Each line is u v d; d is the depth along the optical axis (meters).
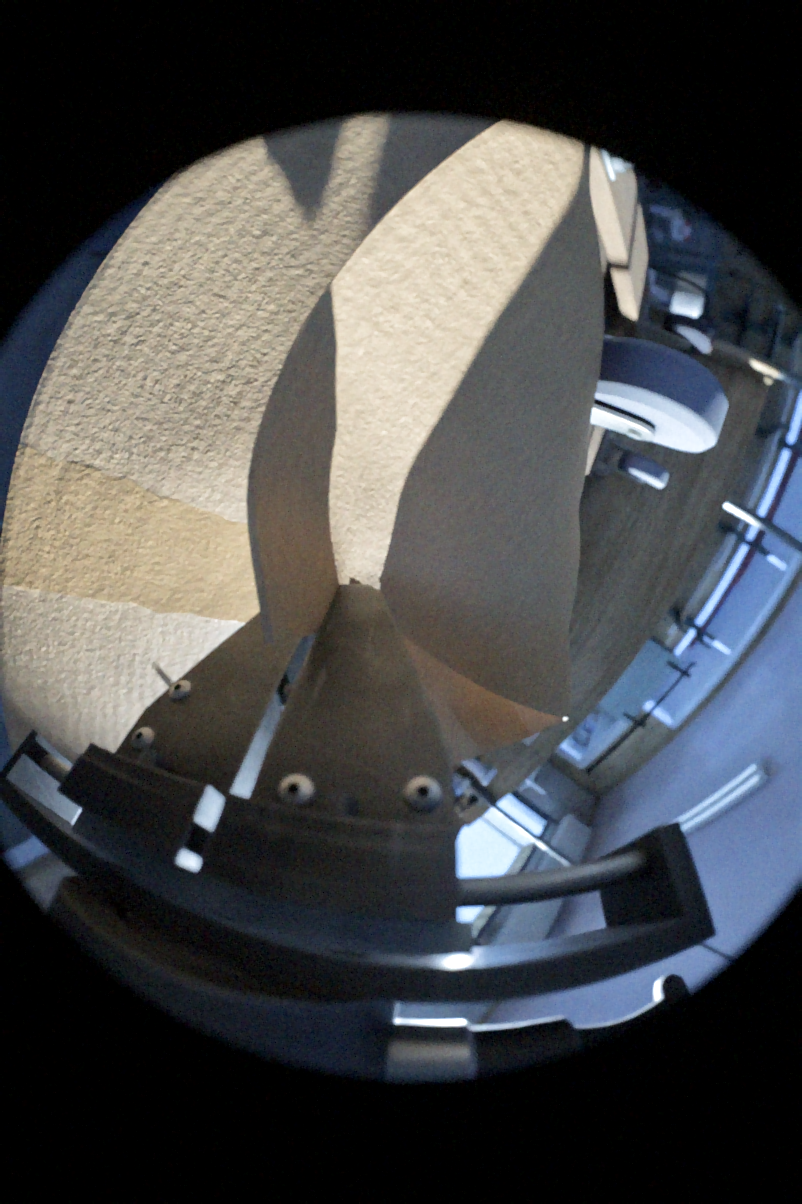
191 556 0.097
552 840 2.499
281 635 0.065
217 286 0.052
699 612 2.063
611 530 0.510
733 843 0.857
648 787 2.246
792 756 0.810
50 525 0.057
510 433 0.086
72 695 0.075
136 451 0.066
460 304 0.055
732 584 1.720
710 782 1.424
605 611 0.557
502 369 0.071
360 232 0.059
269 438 0.060
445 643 0.134
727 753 1.430
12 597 0.051
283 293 0.063
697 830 1.218
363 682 0.063
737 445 0.307
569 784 3.309
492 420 0.082
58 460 0.051
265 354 0.073
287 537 0.071
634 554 0.491
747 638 1.756
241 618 0.128
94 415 0.052
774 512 1.304
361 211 0.054
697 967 0.439
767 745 1.063
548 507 0.105
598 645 0.583
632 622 0.523
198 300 0.052
